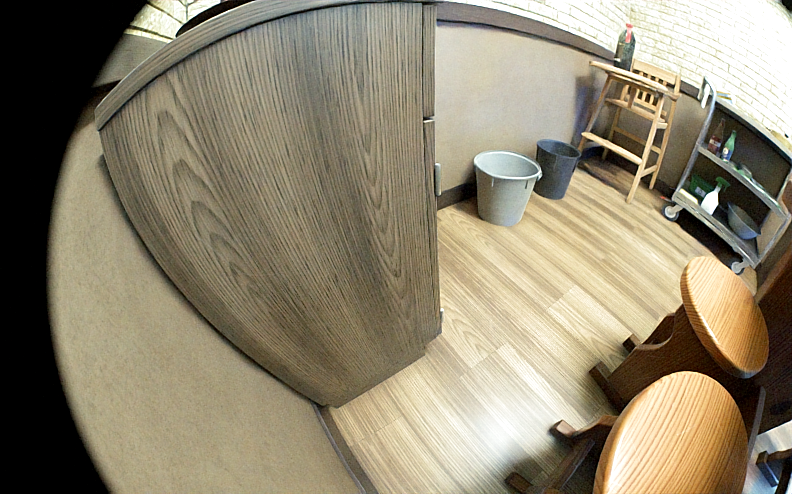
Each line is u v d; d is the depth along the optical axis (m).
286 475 0.221
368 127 0.240
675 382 0.249
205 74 0.089
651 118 1.048
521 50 0.840
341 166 0.250
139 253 0.119
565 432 0.543
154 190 0.106
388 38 0.180
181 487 0.053
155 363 0.105
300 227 0.260
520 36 0.781
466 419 0.611
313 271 0.309
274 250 0.252
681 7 0.571
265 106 0.154
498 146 1.175
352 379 0.540
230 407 0.204
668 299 0.896
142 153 0.076
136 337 0.088
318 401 0.502
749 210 1.003
